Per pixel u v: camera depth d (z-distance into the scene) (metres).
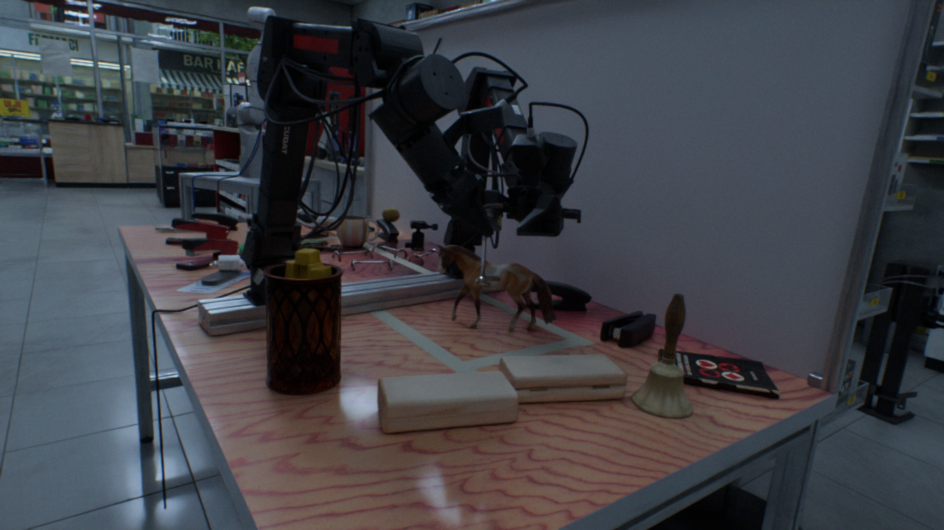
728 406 0.781
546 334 1.019
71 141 7.486
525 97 1.385
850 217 0.828
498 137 0.978
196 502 1.588
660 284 1.106
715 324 1.017
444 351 0.904
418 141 0.638
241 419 0.656
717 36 0.970
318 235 1.733
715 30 0.972
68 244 4.475
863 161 0.809
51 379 2.248
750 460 0.756
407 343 0.927
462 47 1.585
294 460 0.583
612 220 1.191
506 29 1.423
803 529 1.659
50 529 1.456
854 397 1.420
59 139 7.409
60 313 2.969
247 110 2.462
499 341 0.966
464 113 0.657
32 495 1.577
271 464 0.574
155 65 8.431
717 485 0.705
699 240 1.029
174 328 0.923
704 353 0.980
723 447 0.670
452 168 0.656
